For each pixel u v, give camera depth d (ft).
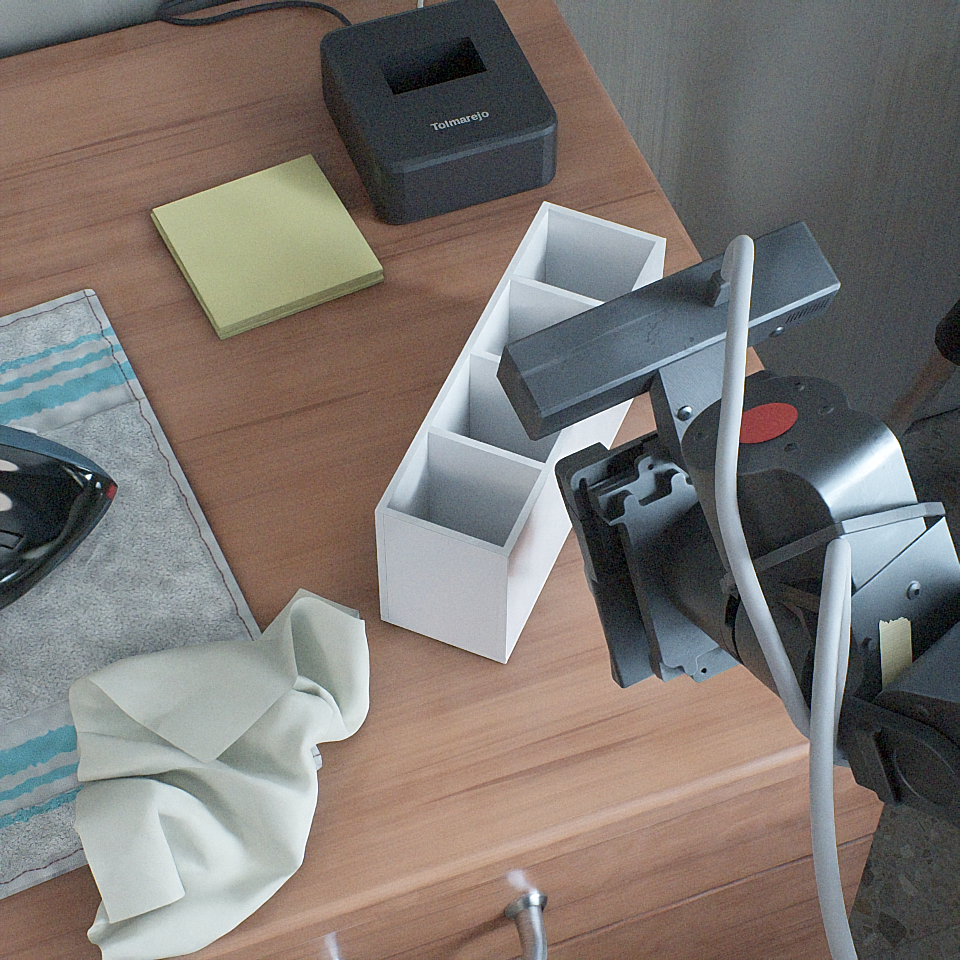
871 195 5.515
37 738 3.299
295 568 3.491
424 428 3.290
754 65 4.996
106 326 3.755
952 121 5.404
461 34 3.974
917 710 2.341
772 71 5.033
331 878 3.185
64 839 3.204
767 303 2.688
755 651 2.603
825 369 6.036
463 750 3.306
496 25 3.988
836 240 5.607
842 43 5.044
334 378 3.711
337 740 3.290
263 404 3.679
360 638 3.259
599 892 3.528
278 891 3.173
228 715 3.202
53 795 3.245
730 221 5.395
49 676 3.360
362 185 3.963
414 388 3.699
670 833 3.453
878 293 5.850
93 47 4.162
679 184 5.220
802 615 2.465
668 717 3.340
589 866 3.441
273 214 3.885
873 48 5.095
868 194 5.508
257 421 3.658
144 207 3.930
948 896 5.831
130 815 3.079
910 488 2.420
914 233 5.702
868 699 2.444
